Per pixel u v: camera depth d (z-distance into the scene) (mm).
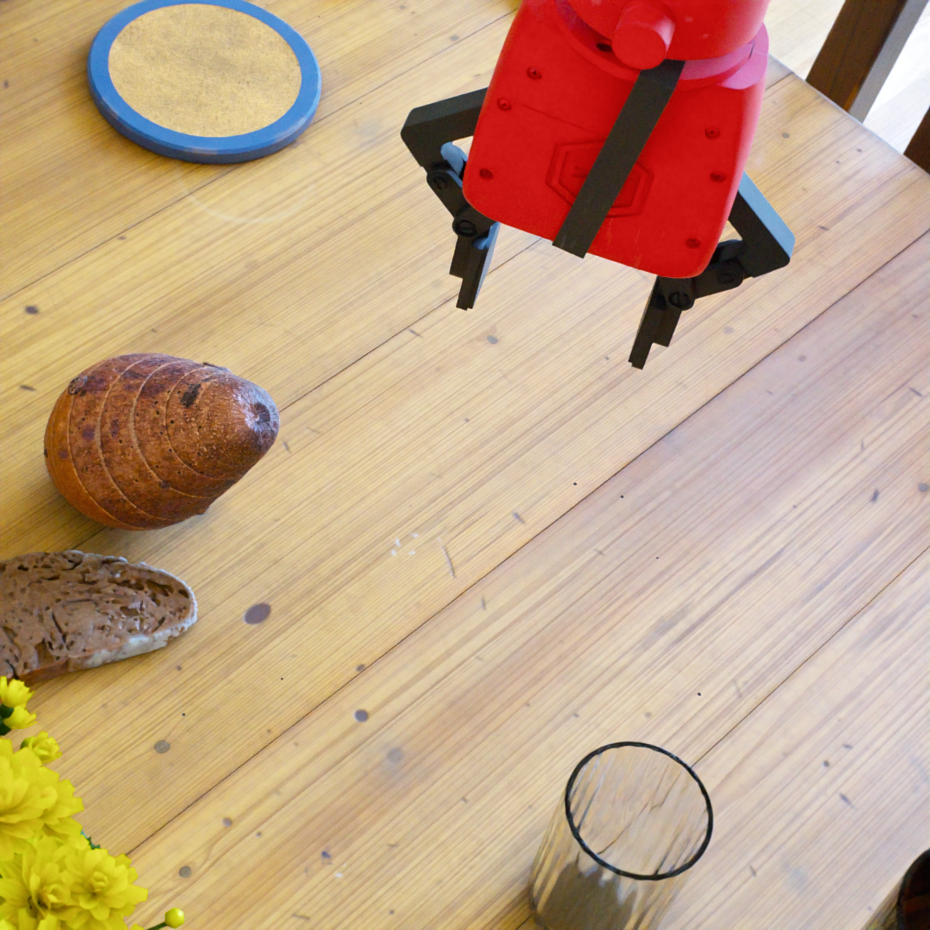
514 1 1329
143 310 1115
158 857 924
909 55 2581
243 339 1116
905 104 2521
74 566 997
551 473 1098
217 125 1196
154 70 1214
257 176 1192
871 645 1067
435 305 1156
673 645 1044
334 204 1190
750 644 1053
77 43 1232
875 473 1139
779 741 1021
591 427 1122
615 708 1015
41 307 1104
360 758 973
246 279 1142
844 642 1065
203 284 1134
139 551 1021
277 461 1070
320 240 1170
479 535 1064
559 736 1000
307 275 1152
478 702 1003
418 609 1030
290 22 1278
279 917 917
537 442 1109
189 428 922
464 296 837
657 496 1101
